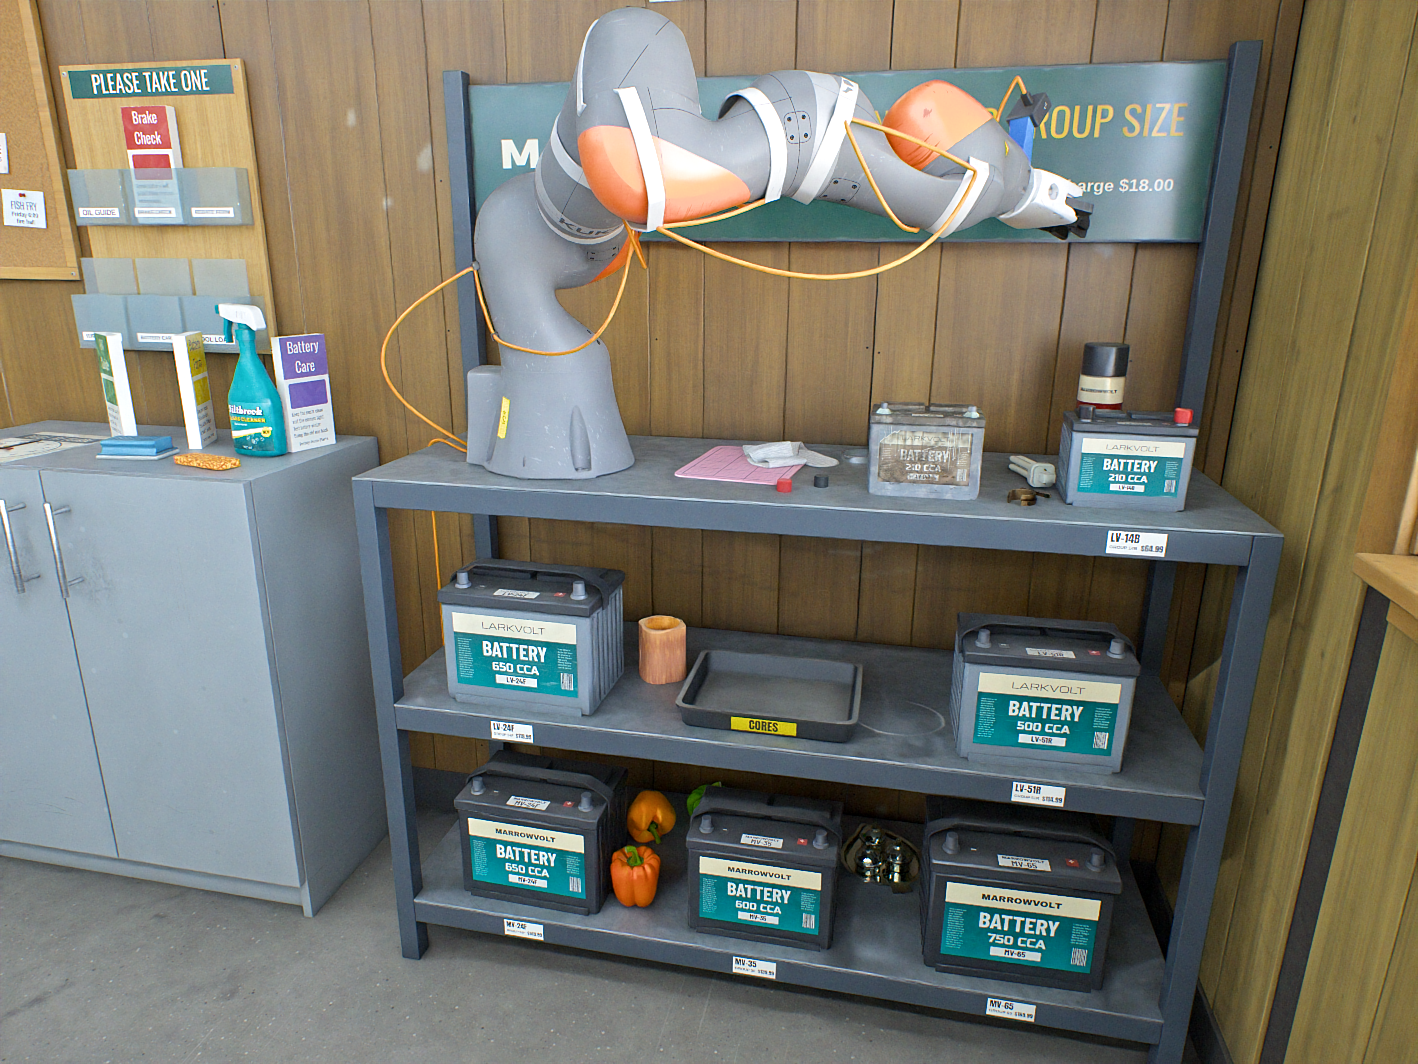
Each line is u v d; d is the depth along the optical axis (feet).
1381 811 3.274
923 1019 5.023
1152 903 5.717
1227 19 4.492
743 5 4.930
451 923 5.284
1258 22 4.469
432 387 5.943
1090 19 4.613
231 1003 5.105
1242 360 4.991
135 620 5.311
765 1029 4.953
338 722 5.900
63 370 6.514
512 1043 4.857
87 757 5.698
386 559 4.766
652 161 3.140
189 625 5.237
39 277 6.272
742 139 3.254
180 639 5.279
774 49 4.958
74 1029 4.930
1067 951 4.618
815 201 5.048
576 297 5.574
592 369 4.605
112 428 5.863
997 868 4.557
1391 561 3.114
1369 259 3.623
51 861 6.248
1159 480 4.040
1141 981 4.731
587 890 5.136
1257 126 4.589
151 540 5.125
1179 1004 4.441
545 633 4.733
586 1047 4.835
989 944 4.691
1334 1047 3.486
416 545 6.305
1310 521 3.975
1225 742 4.036
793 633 5.887
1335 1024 3.490
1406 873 3.097
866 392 5.364
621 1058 4.770
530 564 4.895
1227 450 5.125
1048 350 5.089
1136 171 4.680
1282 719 4.123
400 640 6.547
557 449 4.553
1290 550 4.153
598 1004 5.111
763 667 5.255
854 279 5.202
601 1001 5.132
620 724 4.743
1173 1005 4.449
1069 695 4.239
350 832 6.121
